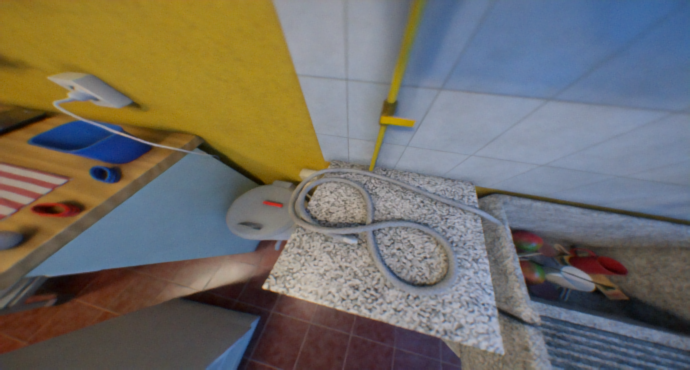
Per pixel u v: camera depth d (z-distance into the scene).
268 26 0.201
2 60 0.382
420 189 0.412
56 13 0.243
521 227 0.647
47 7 0.237
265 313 0.902
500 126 0.259
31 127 0.570
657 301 0.520
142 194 0.459
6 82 0.481
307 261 0.324
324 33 0.190
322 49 0.207
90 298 0.938
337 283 0.302
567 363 0.318
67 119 0.601
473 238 0.353
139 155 0.482
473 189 0.432
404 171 0.469
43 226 0.355
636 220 0.411
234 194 0.783
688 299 0.476
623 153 0.259
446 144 0.325
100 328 0.624
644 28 0.138
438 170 0.426
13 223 0.358
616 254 0.627
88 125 0.470
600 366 0.321
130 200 0.439
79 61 0.330
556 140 0.262
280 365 0.785
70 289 0.964
